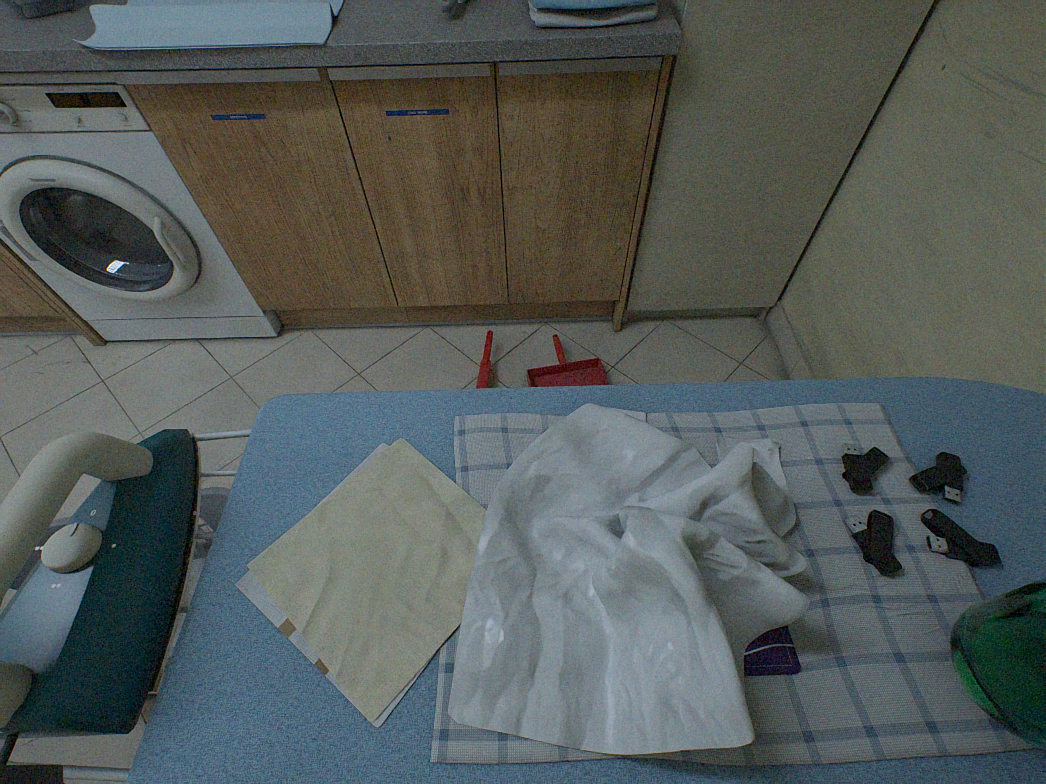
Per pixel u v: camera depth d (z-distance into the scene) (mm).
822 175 1358
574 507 471
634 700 363
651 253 1550
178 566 459
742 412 535
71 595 388
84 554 398
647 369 1697
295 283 1598
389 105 1178
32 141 1247
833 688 388
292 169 1299
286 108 1181
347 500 486
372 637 415
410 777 364
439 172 1310
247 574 449
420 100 1171
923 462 498
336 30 1087
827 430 520
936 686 388
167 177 1322
